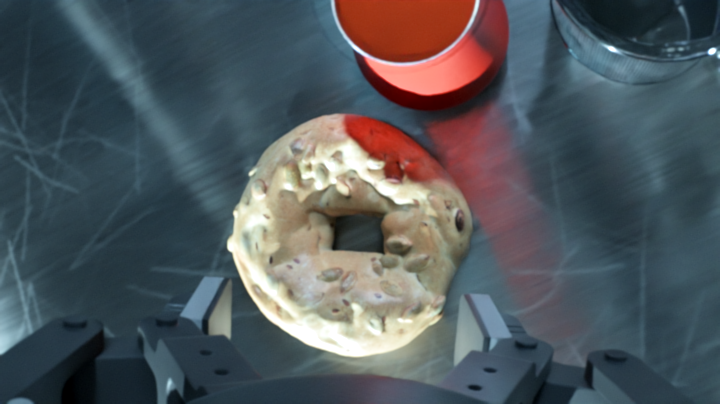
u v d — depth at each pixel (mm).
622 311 308
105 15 357
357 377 83
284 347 336
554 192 315
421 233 300
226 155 343
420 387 82
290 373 335
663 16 307
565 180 314
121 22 355
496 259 319
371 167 301
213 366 134
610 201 311
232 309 341
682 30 306
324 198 311
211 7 346
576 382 164
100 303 354
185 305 195
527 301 316
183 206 346
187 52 348
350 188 306
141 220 350
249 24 342
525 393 145
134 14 354
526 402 147
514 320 203
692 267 303
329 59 335
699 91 304
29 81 364
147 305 349
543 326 315
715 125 303
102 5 357
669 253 305
